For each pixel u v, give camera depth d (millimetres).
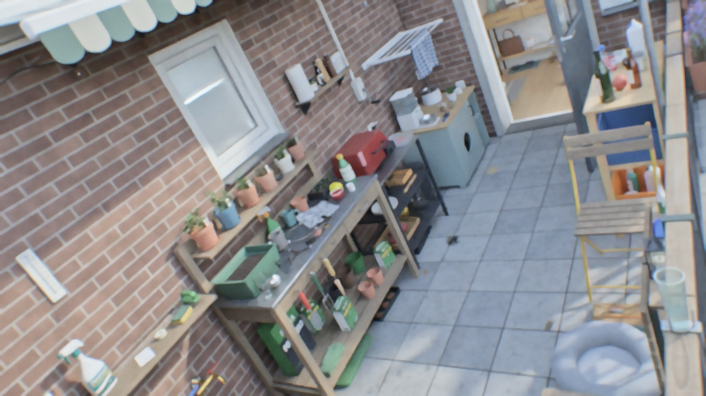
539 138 4618
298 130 3434
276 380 2908
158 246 2492
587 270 2717
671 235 1456
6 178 2001
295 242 2876
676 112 2016
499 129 4978
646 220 2042
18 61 2086
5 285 1957
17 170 2035
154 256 2469
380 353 3063
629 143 2520
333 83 3569
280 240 2801
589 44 4064
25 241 2028
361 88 4023
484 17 6247
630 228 2418
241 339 2779
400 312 3315
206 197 2757
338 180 3424
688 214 1493
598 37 4129
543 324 2733
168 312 2495
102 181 2305
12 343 1954
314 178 3437
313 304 3127
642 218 2444
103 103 2352
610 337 2383
